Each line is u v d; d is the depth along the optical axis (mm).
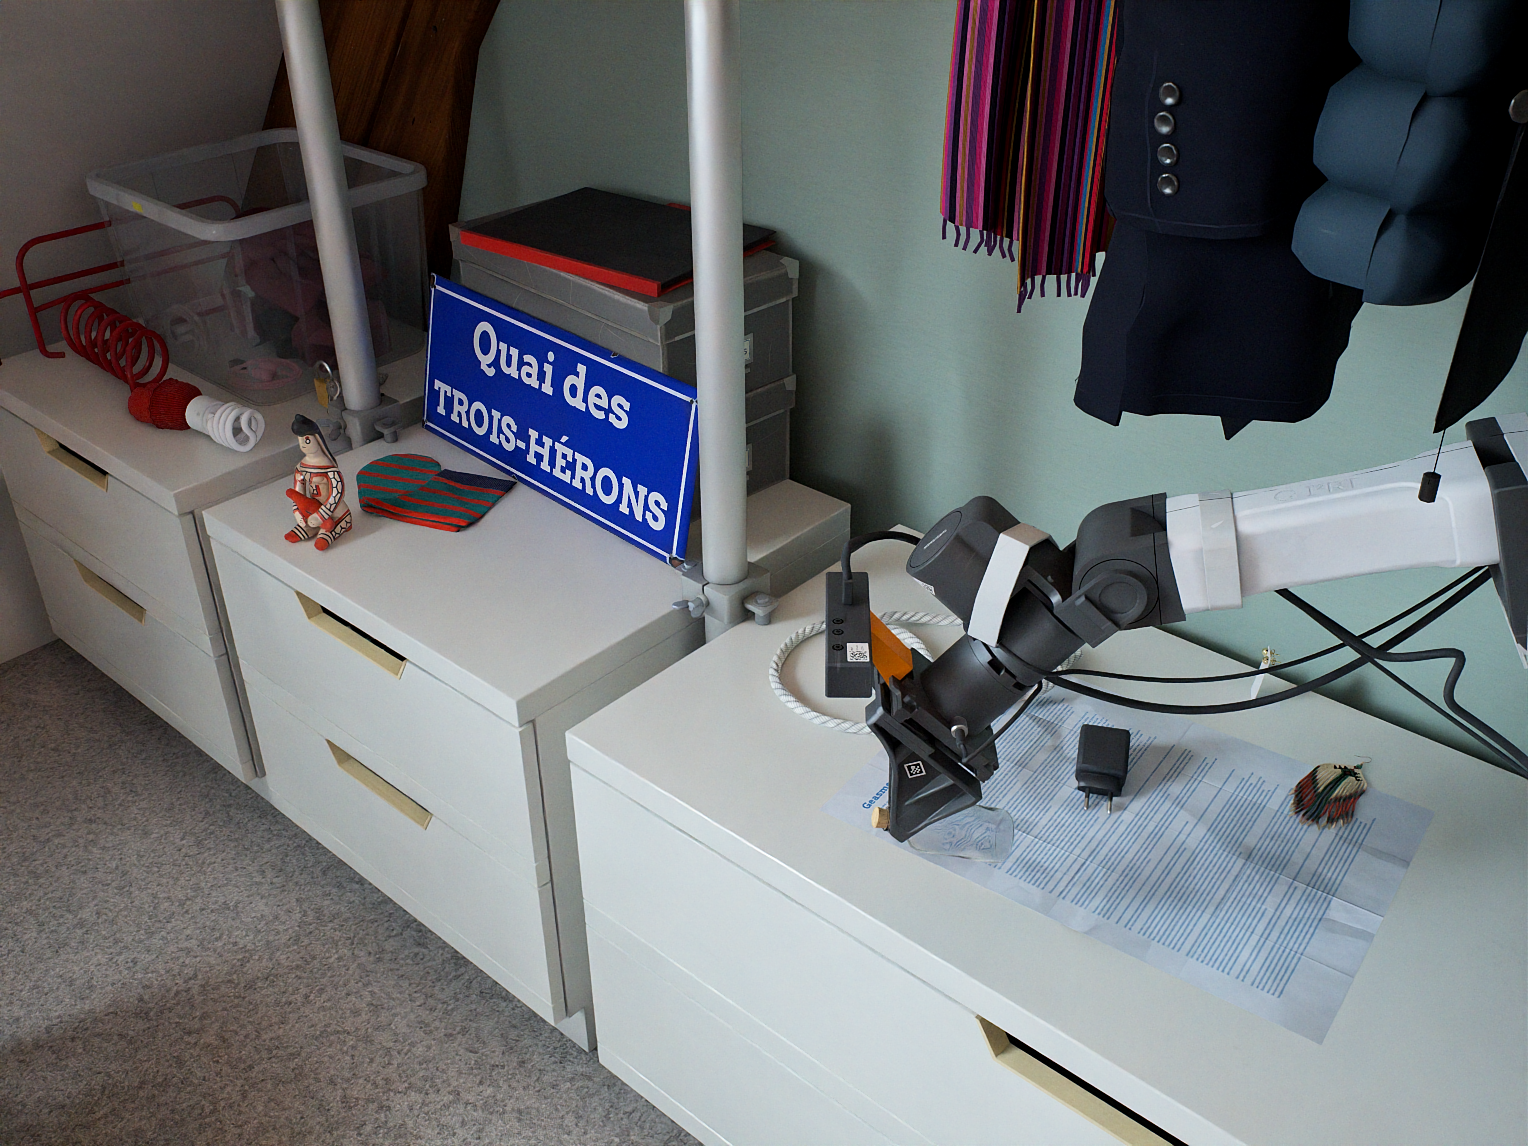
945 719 964
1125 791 1224
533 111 1834
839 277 1600
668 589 1503
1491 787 1227
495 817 1463
